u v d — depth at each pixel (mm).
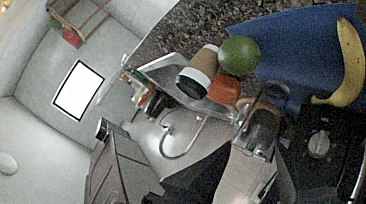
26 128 1081
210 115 781
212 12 177
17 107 1139
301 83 183
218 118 807
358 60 54
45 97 1619
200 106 821
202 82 221
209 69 228
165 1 1239
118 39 2224
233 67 177
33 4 718
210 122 853
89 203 733
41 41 1407
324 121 148
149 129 1433
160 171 911
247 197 429
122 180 593
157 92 1048
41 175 780
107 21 2043
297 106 242
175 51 356
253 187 440
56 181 906
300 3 85
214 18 186
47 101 1649
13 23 587
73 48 1805
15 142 719
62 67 1748
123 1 1515
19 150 712
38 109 1547
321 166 119
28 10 698
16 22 621
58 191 811
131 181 637
